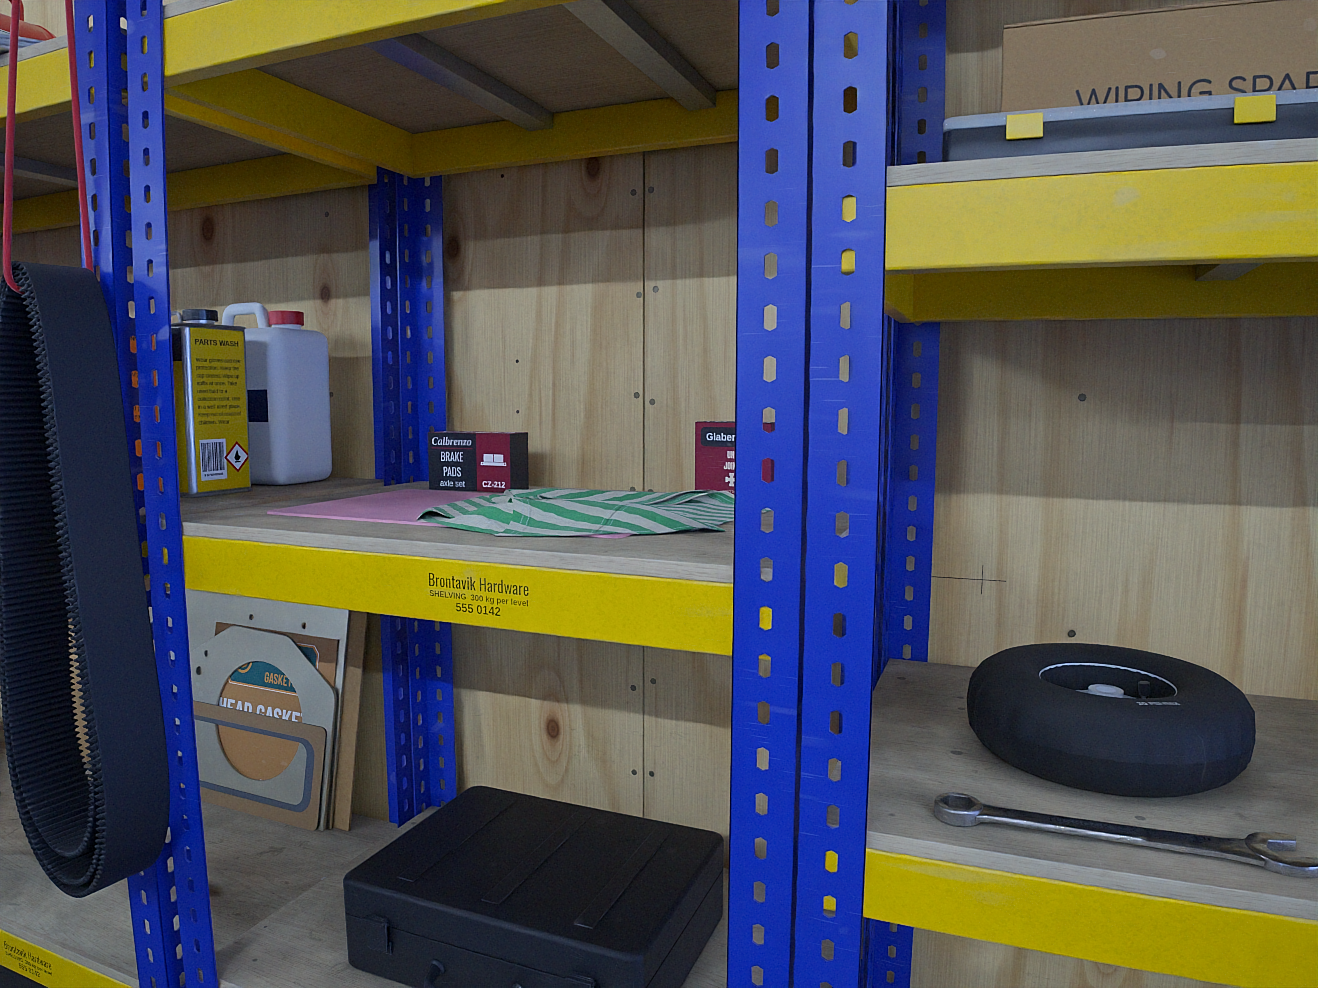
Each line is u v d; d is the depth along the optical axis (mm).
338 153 1300
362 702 1608
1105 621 1121
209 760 1627
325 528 931
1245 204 567
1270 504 1036
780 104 673
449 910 996
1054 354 1113
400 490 1277
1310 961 594
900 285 981
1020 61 857
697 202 1272
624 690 1398
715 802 1358
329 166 1427
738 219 695
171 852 1075
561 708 1446
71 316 919
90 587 917
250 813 1572
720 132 1175
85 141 971
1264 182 561
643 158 1298
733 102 1164
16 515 989
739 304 702
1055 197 611
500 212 1396
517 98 1175
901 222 653
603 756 1425
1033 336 1120
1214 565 1066
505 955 970
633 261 1319
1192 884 621
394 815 1553
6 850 1412
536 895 1025
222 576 958
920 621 1170
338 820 1524
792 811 728
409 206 1395
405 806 1541
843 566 913
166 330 948
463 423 1462
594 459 1377
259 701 1602
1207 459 1058
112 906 1266
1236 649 1066
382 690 1587
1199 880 624
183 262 1672
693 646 752
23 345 967
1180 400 1063
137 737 950
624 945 929
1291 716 948
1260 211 564
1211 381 1048
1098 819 723
